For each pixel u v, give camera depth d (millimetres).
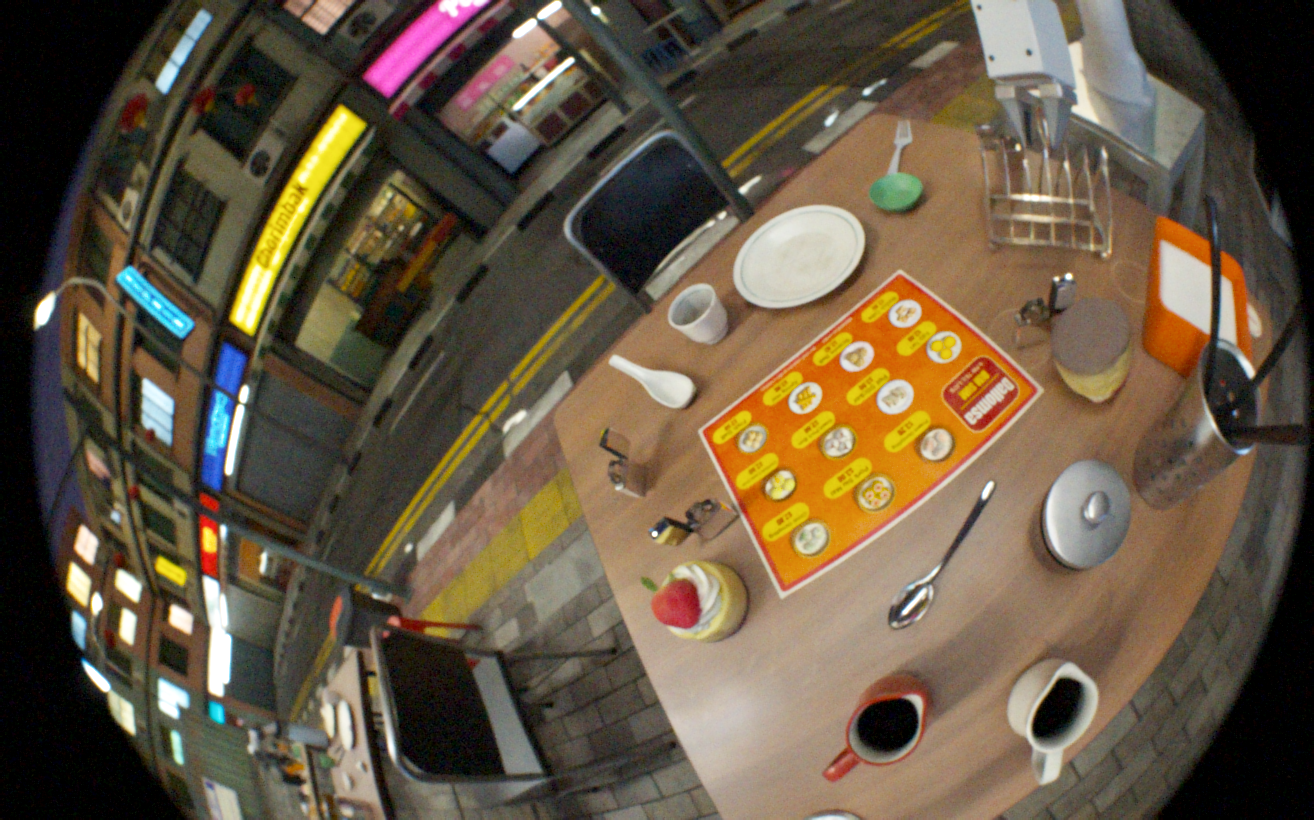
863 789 184
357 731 649
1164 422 120
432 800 1233
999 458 253
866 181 479
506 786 626
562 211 3837
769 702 271
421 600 2130
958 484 268
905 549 273
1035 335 254
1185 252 118
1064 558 149
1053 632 163
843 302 419
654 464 476
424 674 607
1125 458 172
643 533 437
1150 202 227
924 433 304
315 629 4036
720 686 302
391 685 509
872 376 359
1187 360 124
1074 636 149
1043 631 169
